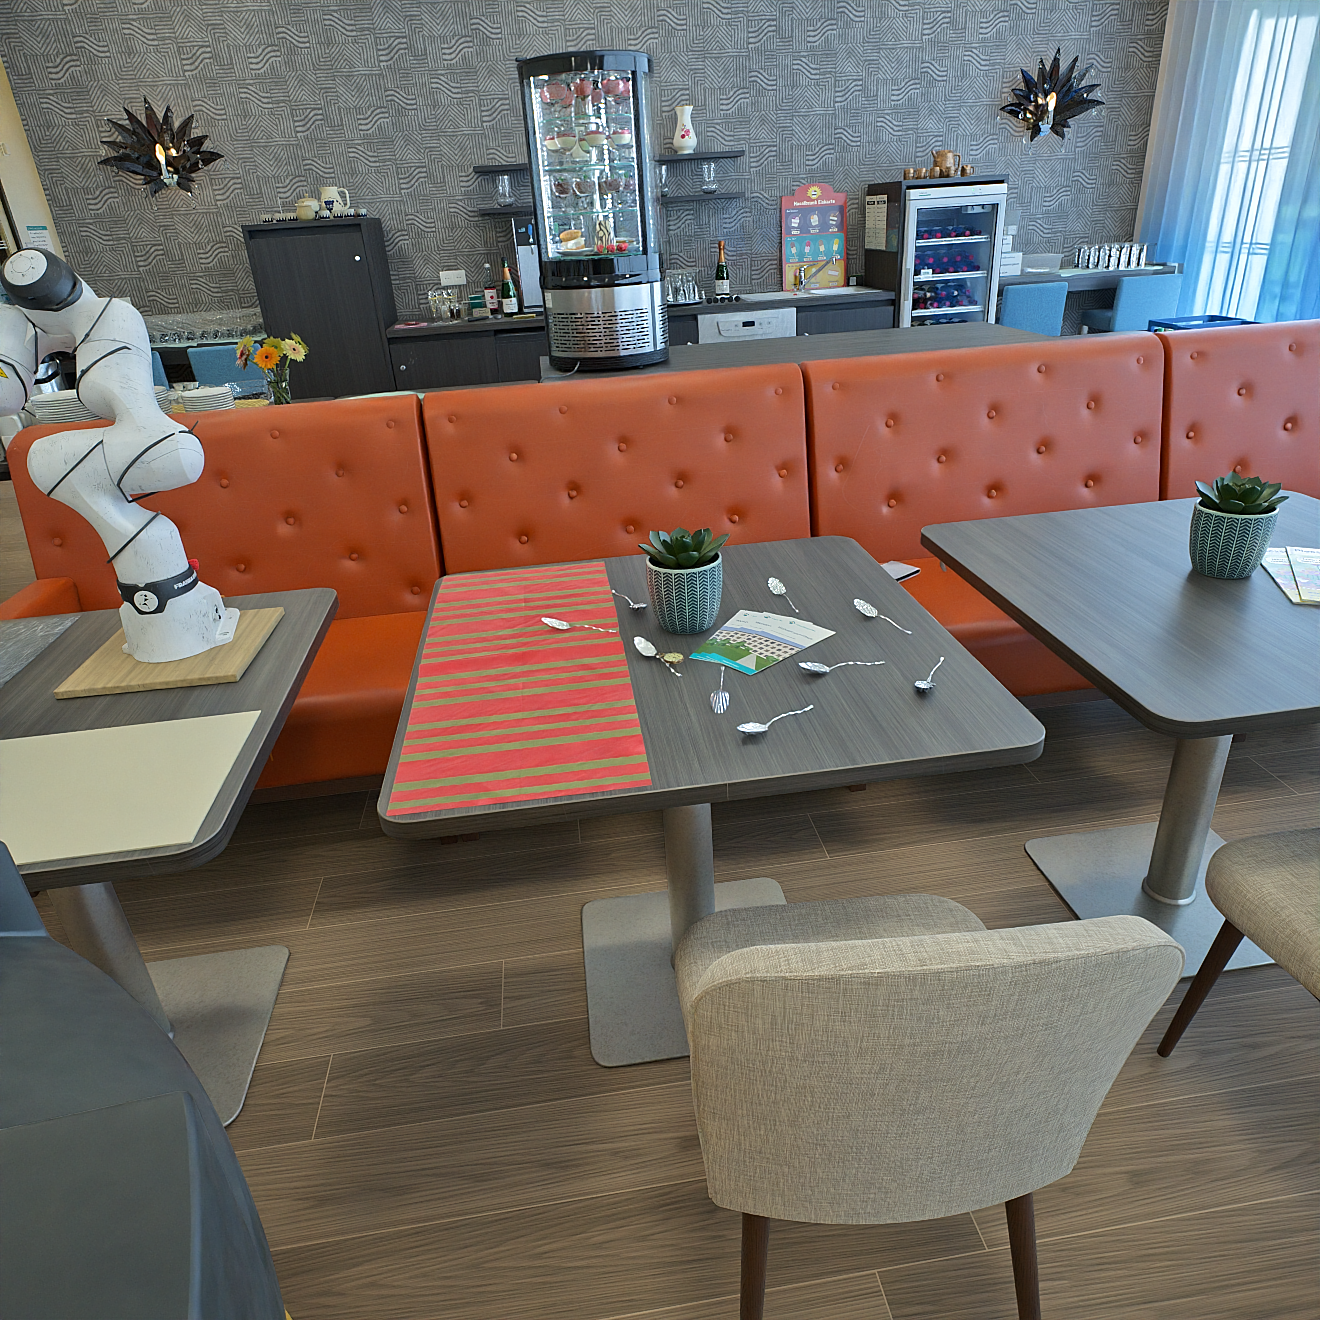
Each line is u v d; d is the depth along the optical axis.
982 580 1.733
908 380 2.596
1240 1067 1.608
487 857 2.266
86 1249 0.232
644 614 1.678
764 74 5.417
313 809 2.501
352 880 2.217
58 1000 0.411
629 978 1.865
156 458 1.454
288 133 5.228
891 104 5.575
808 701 1.349
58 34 4.899
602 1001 1.815
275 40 5.036
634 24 5.224
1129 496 2.747
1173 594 1.618
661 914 2.030
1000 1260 1.342
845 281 5.931
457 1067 1.707
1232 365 2.696
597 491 2.557
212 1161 0.273
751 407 2.561
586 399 2.509
